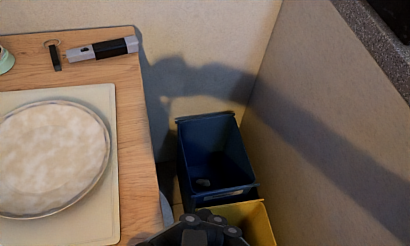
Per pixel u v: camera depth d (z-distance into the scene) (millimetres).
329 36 568
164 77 861
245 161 967
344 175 581
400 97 432
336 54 556
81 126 486
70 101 523
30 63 575
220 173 1292
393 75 439
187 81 897
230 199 967
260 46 838
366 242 546
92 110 516
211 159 1288
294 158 771
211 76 901
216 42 791
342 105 559
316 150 665
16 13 611
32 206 407
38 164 449
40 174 441
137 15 674
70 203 408
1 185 424
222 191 871
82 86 545
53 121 490
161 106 972
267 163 951
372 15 468
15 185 429
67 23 654
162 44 758
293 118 747
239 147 1009
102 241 400
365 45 483
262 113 936
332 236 650
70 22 653
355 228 571
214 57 836
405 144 435
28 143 468
